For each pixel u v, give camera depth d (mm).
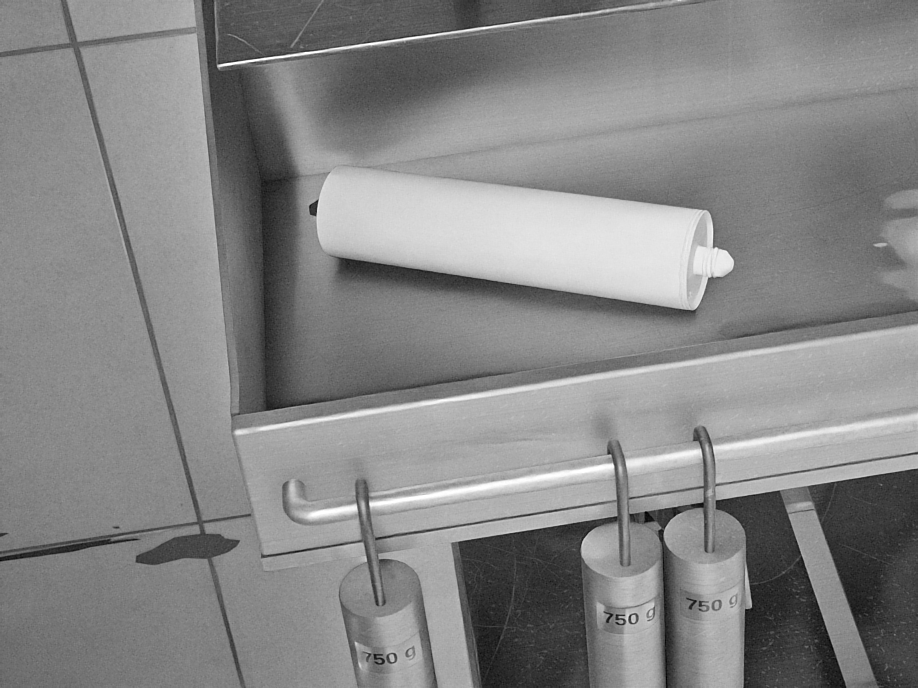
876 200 829
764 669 1028
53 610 1195
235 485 1146
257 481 625
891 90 924
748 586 701
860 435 623
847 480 1125
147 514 1151
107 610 1203
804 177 854
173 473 1131
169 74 947
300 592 1219
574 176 878
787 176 857
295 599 1223
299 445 616
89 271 1022
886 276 772
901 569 1072
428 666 664
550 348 749
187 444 1117
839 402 641
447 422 620
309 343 771
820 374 630
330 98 880
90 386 1076
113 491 1134
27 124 955
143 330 1055
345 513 612
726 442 621
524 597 1076
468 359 748
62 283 1024
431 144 906
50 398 1077
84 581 1182
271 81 869
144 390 1084
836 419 626
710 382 625
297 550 651
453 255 778
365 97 882
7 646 1211
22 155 966
